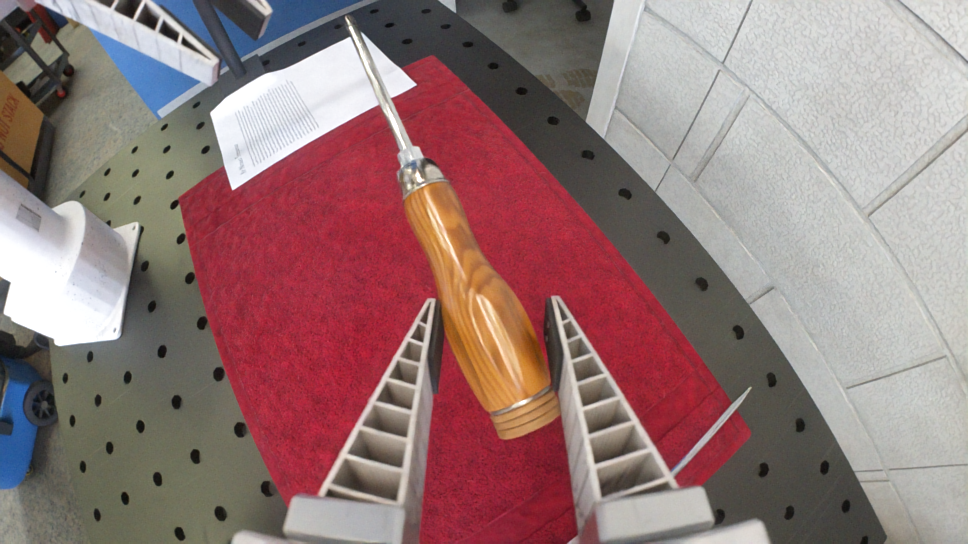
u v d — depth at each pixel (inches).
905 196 11.39
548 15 60.85
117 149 54.49
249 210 13.40
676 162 25.59
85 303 10.51
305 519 3.02
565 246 12.43
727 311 11.58
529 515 9.47
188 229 13.24
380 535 2.94
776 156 17.84
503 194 13.22
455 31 17.18
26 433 30.06
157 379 11.15
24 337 40.46
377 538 2.92
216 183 14.01
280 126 15.04
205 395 10.98
